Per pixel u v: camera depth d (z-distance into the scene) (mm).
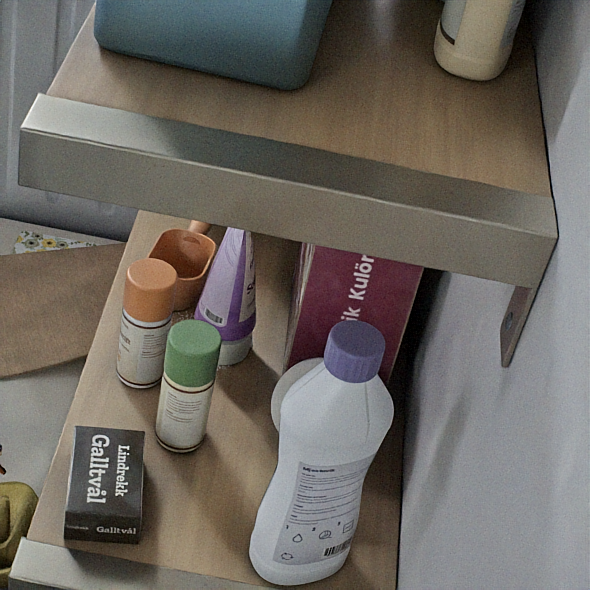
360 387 684
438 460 747
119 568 771
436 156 583
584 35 574
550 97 626
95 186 555
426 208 546
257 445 876
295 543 753
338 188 545
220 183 547
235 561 793
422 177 564
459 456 682
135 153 541
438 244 557
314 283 854
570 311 504
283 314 991
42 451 1282
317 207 550
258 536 771
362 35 666
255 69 595
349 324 685
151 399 892
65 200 1561
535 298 573
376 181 555
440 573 666
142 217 1057
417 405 880
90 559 772
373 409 694
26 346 1389
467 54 636
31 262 1503
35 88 1458
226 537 807
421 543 746
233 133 565
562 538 448
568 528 443
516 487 535
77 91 572
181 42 592
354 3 695
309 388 692
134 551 785
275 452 874
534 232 547
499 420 598
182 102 580
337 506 743
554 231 550
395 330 877
